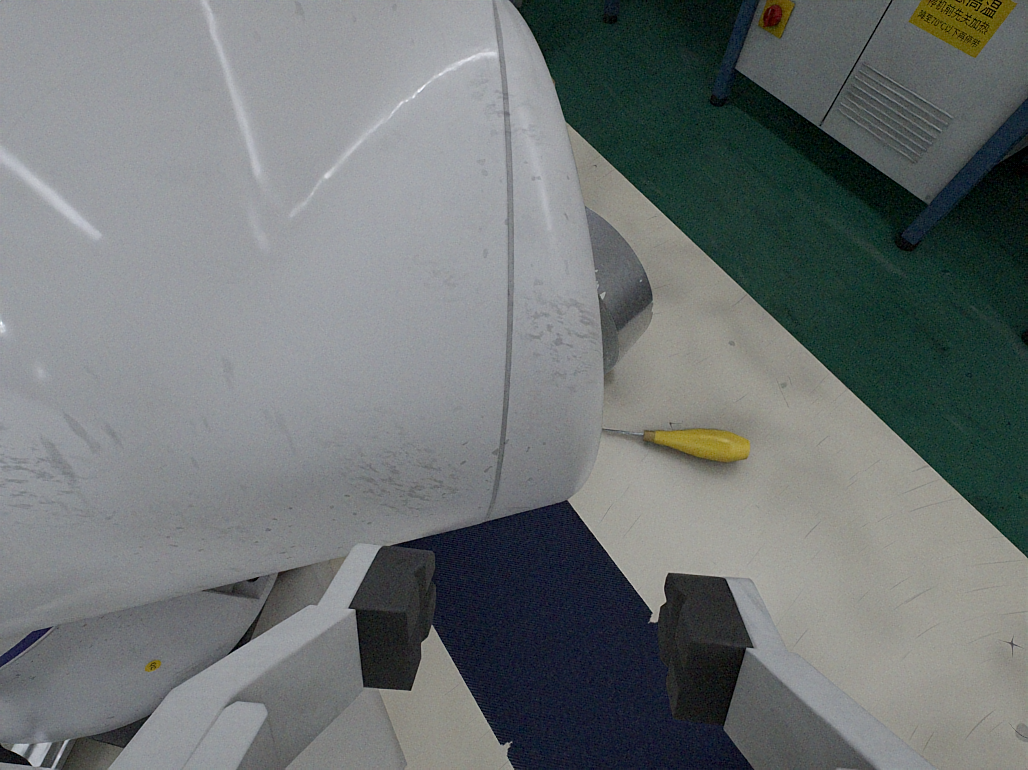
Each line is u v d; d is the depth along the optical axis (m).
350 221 0.087
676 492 0.359
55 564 0.101
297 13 0.075
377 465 0.103
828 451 0.374
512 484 0.120
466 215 0.090
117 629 0.227
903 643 0.314
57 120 0.066
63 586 0.107
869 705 0.299
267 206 0.081
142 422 0.088
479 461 0.109
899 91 1.407
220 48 0.071
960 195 1.385
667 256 0.463
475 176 0.090
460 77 0.093
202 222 0.077
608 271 0.301
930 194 1.465
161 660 0.247
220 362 0.087
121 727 0.271
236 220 0.080
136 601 0.125
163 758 0.055
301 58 0.077
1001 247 1.594
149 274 0.078
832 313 1.472
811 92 1.615
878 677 0.305
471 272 0.091
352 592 0.081
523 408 0.104
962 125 1.322
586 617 0.319
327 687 0.077
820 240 1.606
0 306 0.075
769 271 1.546
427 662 0.309
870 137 1.529
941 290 1.513
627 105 1.931
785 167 1.768
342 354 0.091
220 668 0.066
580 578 0.330
